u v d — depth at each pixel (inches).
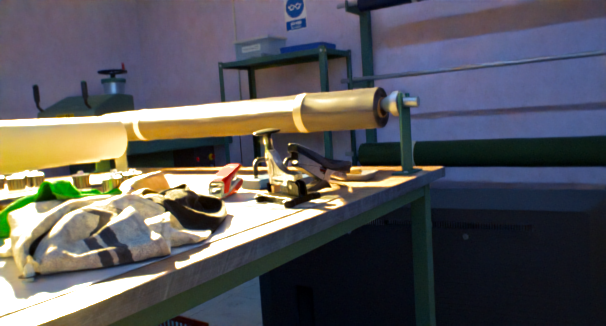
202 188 44.69
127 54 155.65
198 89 147.75
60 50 137.12
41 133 47.44
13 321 15.53
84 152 51.40
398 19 111.32
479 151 91.27
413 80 111.12
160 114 62.30
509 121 101.08
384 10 112.87
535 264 58.74
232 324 96.49
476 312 62.57
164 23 152.28
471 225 61.56
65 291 17.95
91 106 116.38
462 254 62.49
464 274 62.68
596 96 92.22
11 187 51.56
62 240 20.69
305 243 30.44
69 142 49.61
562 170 96.85
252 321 97.28
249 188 42.41
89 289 18.19
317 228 29.15
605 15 89.92
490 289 61.45
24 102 128.89
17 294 17.99
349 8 105.03
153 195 28.07
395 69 113.13
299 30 125.94
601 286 56.25
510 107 100.66
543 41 95.93
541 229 57.99
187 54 148.50
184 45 148.74
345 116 47.56
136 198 25.96
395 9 111.42
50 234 21.07
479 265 61.70
